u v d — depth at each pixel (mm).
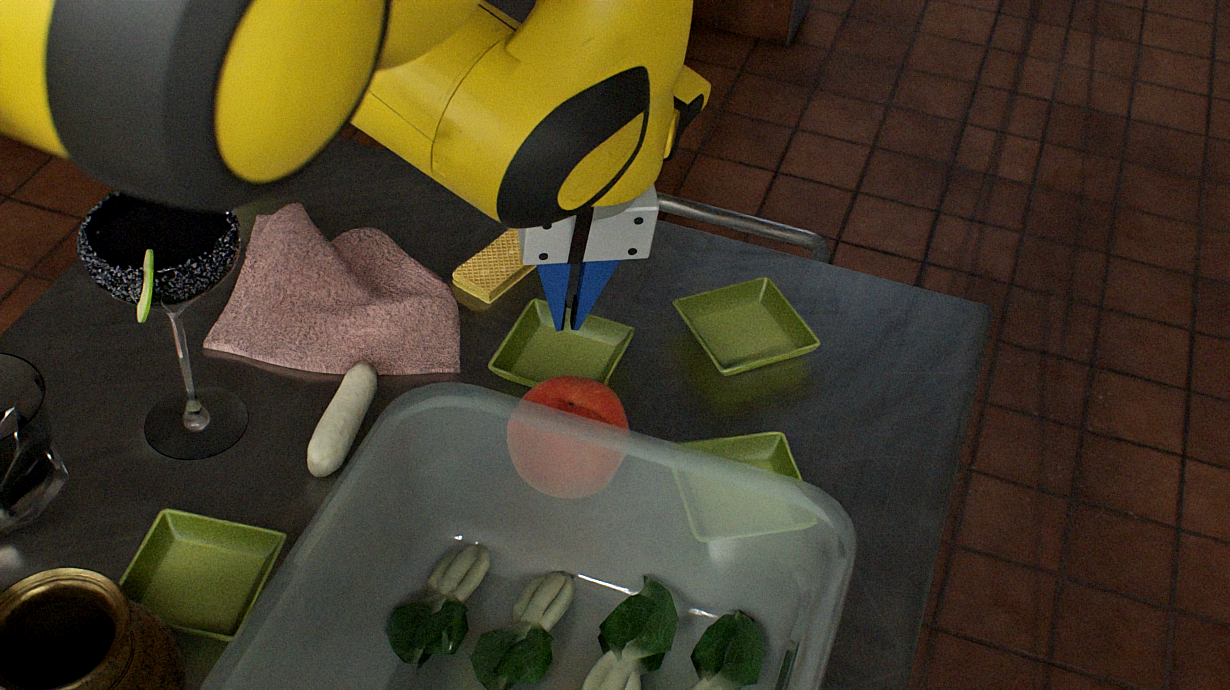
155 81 340
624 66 764
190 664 889
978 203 2781
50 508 971
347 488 999
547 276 995
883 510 1012
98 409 1039
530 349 1103
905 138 2927
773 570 968
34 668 843
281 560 950
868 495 1021
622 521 991
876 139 2919
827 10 3282
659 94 815
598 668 875
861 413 1080
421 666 897
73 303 1119
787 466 1016
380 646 906
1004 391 2405
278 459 1014
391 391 1069
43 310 1111
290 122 369
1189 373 2463
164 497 983
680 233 1225
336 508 985
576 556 967
